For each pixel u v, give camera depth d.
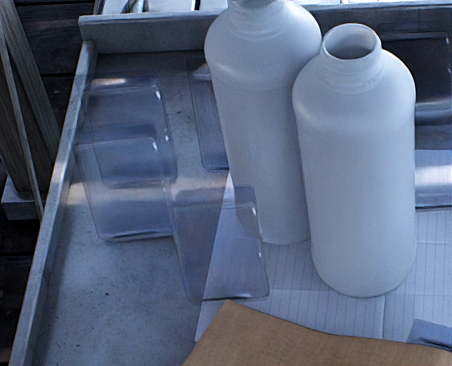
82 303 0.864
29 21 2.388
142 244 0.898
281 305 0.850
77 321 0.853
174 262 0.885
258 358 0.815
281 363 0.809
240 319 0.839
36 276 0.858
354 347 0.792
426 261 0.869
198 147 0.964
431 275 0.860
